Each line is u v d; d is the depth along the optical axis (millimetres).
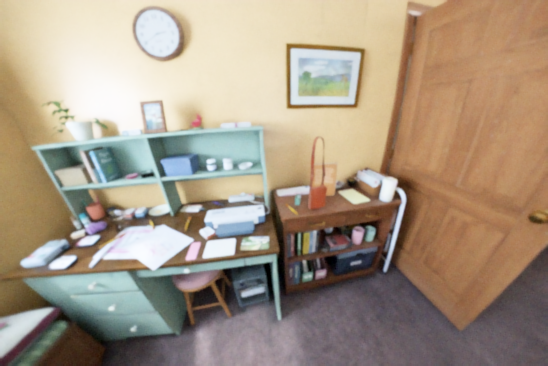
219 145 1075
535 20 538
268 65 966
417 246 1215
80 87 822
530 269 1244
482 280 801
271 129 1128
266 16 859
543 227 579
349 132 1234
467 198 864
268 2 831
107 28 743
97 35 745
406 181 1264
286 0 840
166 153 1034
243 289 1168
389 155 1368
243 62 937
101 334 880
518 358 765
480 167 789
